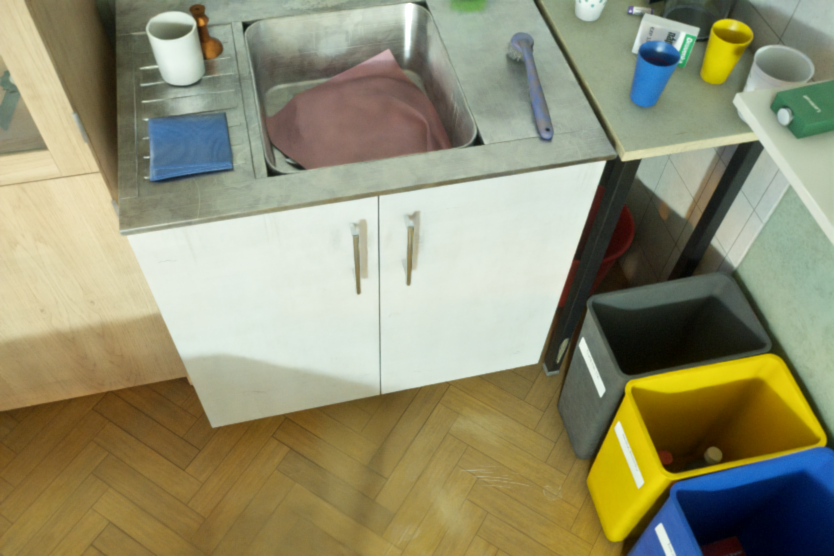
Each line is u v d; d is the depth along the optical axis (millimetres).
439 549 1698
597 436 1702
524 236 1414
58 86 1109
